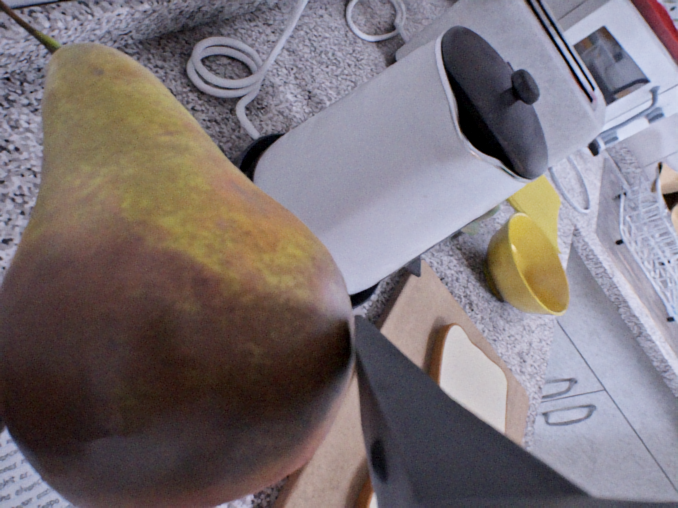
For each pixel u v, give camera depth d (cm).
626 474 136.7
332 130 36.6
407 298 52.8
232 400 7.8
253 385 8.0
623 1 84.2
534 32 62.7
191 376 7.6
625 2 84.6
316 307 9.3
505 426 53.5
